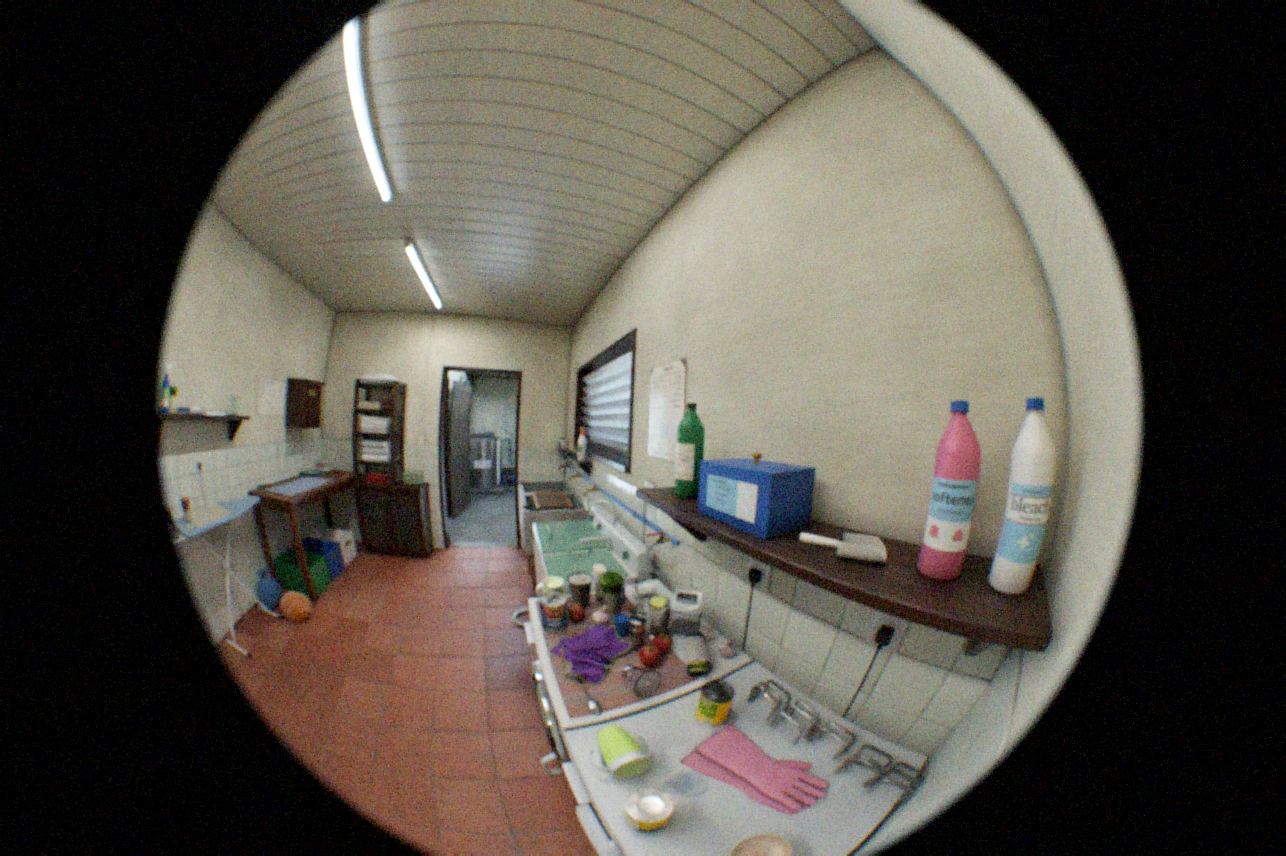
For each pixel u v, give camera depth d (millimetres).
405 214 1043
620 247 1720
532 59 404
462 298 2351
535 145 832
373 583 1524
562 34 323
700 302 1068
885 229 421
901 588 249
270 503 810
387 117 395
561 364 3295
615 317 1962
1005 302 216
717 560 892
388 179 728
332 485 1533
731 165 867
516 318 3023
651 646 655
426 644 1155
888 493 446
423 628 1293
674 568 1122
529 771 526
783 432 712
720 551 885
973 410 298
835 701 394
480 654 1252
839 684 408
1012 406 225
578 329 3077
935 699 186
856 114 369
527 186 1090
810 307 635
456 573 2165
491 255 1695
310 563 1134
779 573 662
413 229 1201
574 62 451
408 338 2461
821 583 334
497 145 784
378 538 1991
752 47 358
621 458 1958
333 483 1560
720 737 354
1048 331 140
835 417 577
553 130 765
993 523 235
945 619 160
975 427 293
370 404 2077
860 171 432
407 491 2196
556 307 2757
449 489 3703
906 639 318
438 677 930
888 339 457
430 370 2599
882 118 311
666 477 1239
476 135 695
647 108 685
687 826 133
